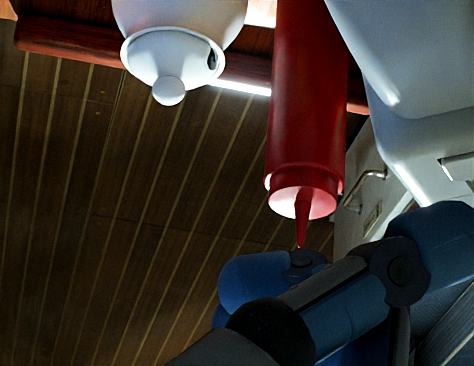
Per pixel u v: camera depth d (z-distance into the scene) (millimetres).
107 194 2694
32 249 2987
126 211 2761
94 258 3006
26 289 3220
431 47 270
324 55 797
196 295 3164
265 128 2393
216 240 2861
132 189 2664
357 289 220
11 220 2850
